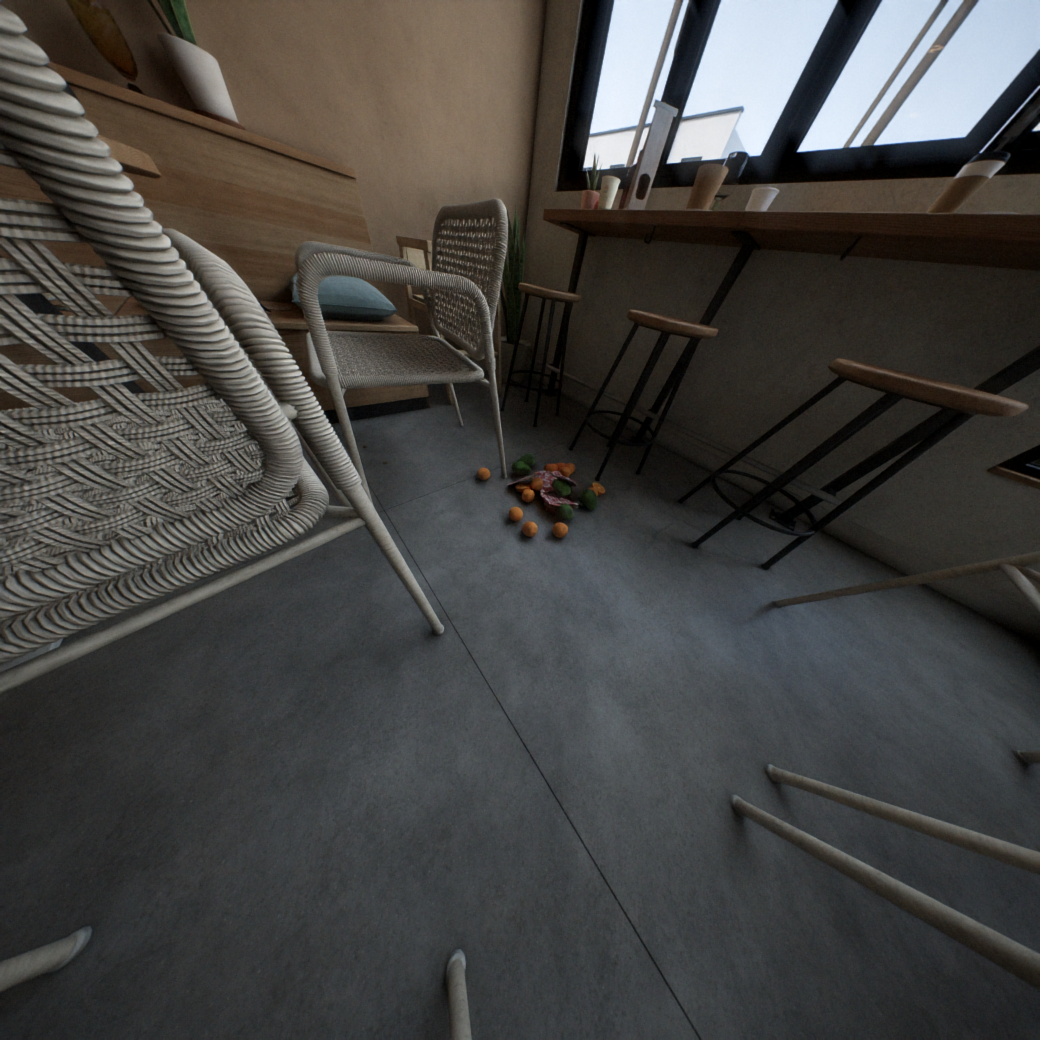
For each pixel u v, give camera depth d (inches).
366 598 24.59
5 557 5.66
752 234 31.55
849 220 24.92
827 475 42.12
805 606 32.25
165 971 11.39
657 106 32.19
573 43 43.34
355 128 39.22
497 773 17.43
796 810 18.39
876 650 29.16
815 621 30.79
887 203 29.15
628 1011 12.31
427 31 38.03
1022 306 26.18
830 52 29.27
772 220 28.33
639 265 49.52
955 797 20.38
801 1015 12.90
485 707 19.93
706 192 32.68
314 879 13.55
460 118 45.55
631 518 39.65
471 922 13.35
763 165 35.78
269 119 34.46
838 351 36.04
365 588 25.28
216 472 7.62
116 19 26.12
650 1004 12.52
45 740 15.50
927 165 27.07
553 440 54.79
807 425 41.43
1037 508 30.01
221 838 14.01
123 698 17.28
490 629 24.27
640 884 15.04
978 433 30.81
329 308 36.82
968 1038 13.14
